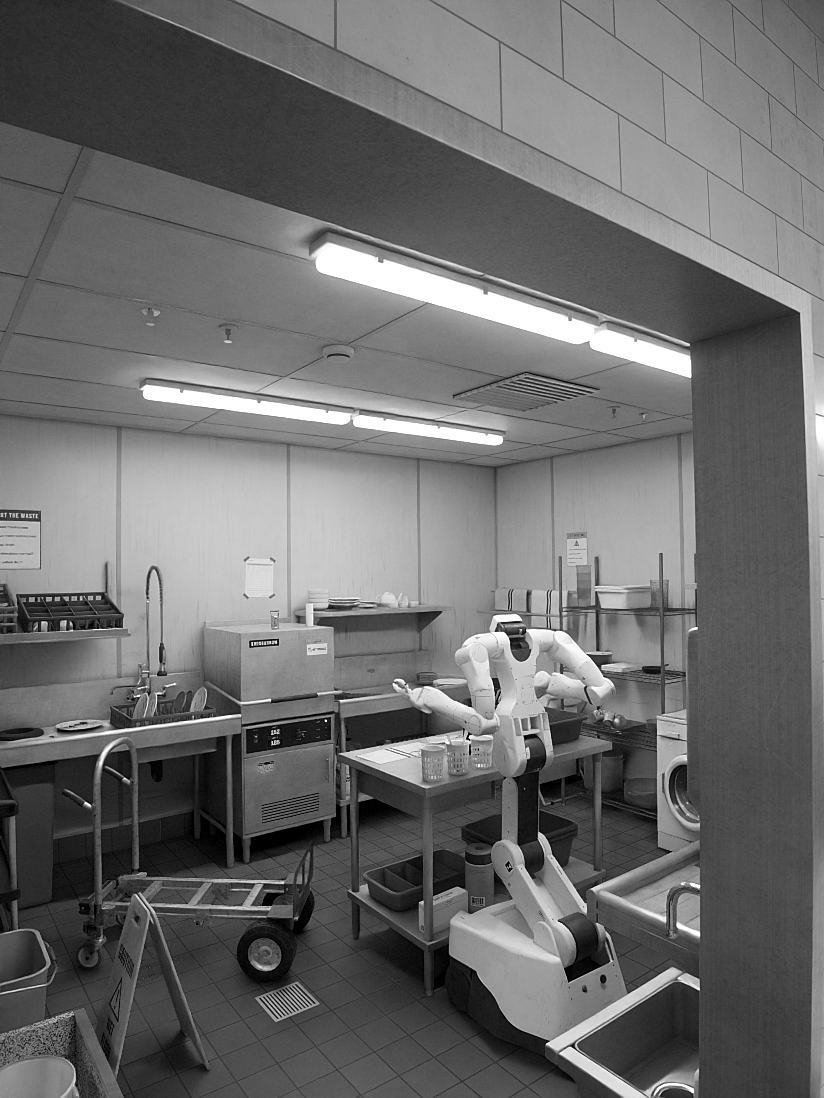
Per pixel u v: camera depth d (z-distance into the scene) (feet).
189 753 13.379
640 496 17.142
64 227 6.227
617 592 16.030
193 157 1.715
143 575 15.002
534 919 8.577
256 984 9.681
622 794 17.478
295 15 1.450
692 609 15.682
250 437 16.247
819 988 2.772
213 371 10.889
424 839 9.442
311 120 1.581
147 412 13.560
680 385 12.012
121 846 14.536
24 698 13.393
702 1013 3.118
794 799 2.813
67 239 6.457
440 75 1.690
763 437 2.935
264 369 10.833
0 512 13.379
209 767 15.194
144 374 10.972
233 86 1.459
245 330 9.067
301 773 14.533
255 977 9.725
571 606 18.441
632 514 17.328
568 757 10.948
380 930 11.195
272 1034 8.584
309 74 1.456
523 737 9.171
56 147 5.025
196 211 6.022
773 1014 2.855
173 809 15.222
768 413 2.918
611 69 2.111
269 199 1.924
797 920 2.789
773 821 2.881
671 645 16.415
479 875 10.126
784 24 2.874
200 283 7.553
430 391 12.308
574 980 8.062
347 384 11.780
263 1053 8.224
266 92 1.481
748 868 2.964
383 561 18.768
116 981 7.918
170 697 15.101
